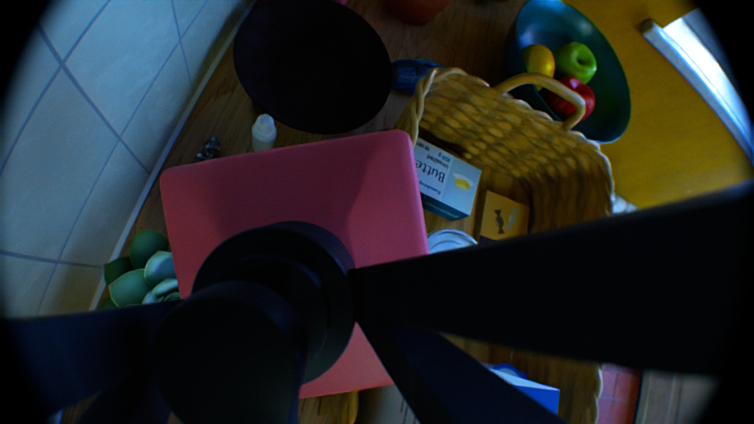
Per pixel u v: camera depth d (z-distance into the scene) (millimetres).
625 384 1733
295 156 96
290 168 96
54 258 204
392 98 449
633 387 1753
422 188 385
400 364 54
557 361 368
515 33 438
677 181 986
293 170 96
